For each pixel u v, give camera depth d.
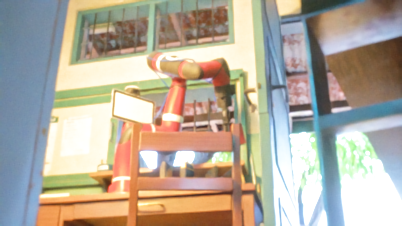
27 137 0.331
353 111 0.305
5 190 0.300
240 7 3.127
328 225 0.285
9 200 0.303
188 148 1.613
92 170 2.826
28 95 0.337
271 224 1.466
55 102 3.098
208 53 3.030
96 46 4.410
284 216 1.751
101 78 3.140
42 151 0.352
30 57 0.344
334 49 0.390
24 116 0.329
